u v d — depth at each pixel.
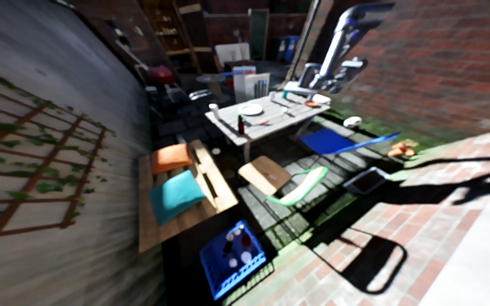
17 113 0.610
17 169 0.503
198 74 4.678
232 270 0.795
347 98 1.808
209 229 0.966
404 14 1.069
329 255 0.606
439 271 0.354
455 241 0.406
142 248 0.703
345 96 1.815
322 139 1.121
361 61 0.612
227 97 2.827
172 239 0.930
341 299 0.403
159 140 1.815
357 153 1.480
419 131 1.387
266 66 5.255
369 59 1.398
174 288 0.745
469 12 0.863
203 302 0.705
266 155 1.515
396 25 1.132
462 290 0.276
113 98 1.535
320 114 2.177
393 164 1.344
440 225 0.482
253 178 0.847
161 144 1.746
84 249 0.536
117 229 0.698
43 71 0.881
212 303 0.676
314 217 0.998
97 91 1.321
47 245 0.458
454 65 1.012
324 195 1.127
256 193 1.165
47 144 0.644
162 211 0.746
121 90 1.897
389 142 1.595
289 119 0.965
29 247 0.423
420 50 1.102
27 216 0.457
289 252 0.787
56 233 0.494
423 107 1.268
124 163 1.047
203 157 1.201
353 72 0.610
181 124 2.114
